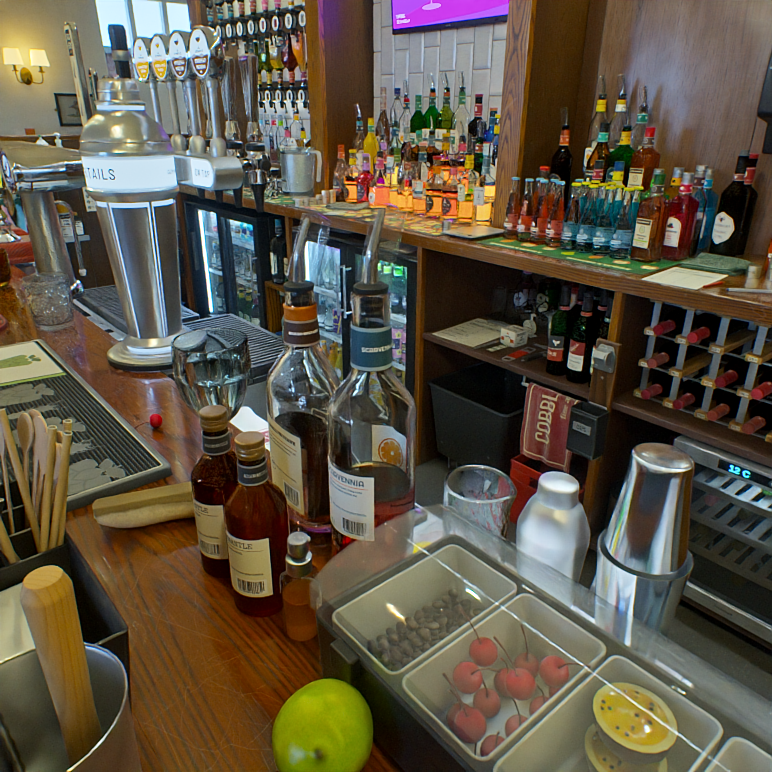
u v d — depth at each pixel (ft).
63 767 1.337
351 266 9.153
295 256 1.856
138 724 1.555
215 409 1.884
